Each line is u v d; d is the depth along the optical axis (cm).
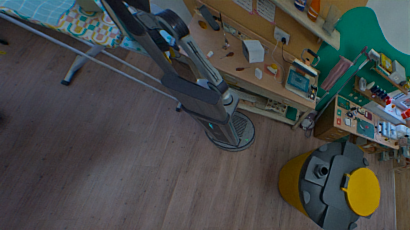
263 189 190.7
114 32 80.3
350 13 103.2
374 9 99.6
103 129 125.8
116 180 125.3
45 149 109.2
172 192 143.2
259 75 120.1
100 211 118.3
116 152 127.7
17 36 110.1
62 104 116.4
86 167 117.9
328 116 204.9
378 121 234.6
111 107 130.2
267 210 189.3
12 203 99.3
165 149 145.2
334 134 216.0
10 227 97.6
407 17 102.3
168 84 62.5
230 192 169.9
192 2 106.0
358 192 119.0
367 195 124.6
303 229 212.6
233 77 118.7
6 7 63.5
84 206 114.6
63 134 114.5
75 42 124.8
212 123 95.7
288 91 138.7
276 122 215.7
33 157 106.1
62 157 112.6
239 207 172.5
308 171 103.8
